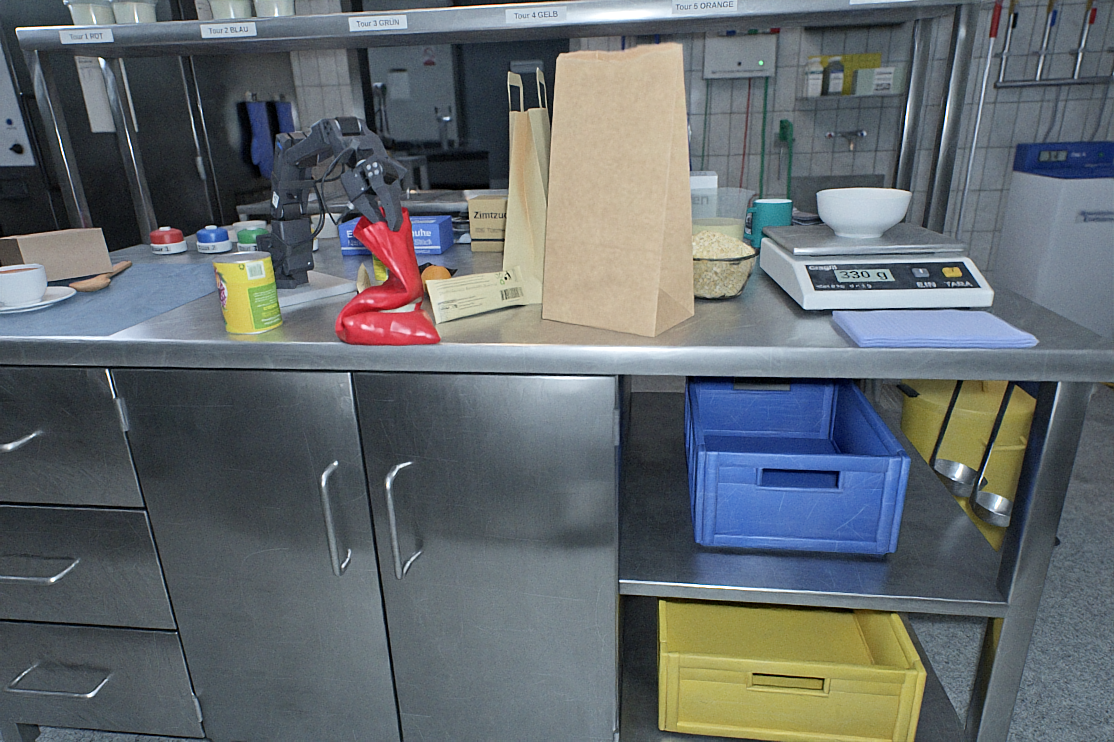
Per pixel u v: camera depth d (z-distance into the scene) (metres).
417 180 6.690
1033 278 3.305
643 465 1.378
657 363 0.887
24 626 1.207
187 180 3.086
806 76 3.411
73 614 1.182
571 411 0.935
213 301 1.174
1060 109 3.428
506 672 1.104
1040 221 3.256
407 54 7.372
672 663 1.132
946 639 1.645
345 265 1.427
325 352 0.944
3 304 1.165
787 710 1.143
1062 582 1.825
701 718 1.172
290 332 0.989
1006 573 0.977
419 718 1.162
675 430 1.523
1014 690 1.018
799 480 1.274
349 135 0.957
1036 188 3.295
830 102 3.546
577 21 1.262
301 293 1.141
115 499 1.087
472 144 7.669
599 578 1.021
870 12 1.244
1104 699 1.473
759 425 1.439
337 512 1.041
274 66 3.621
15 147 3.125
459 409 0.956
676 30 1.410
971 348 0.834
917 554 1.082
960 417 1.779
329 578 1.086
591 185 0.929
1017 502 0.950
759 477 1.054
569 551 1.011
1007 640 0.992
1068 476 0.899
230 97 3.249
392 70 7.446
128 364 0.991
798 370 0.866
